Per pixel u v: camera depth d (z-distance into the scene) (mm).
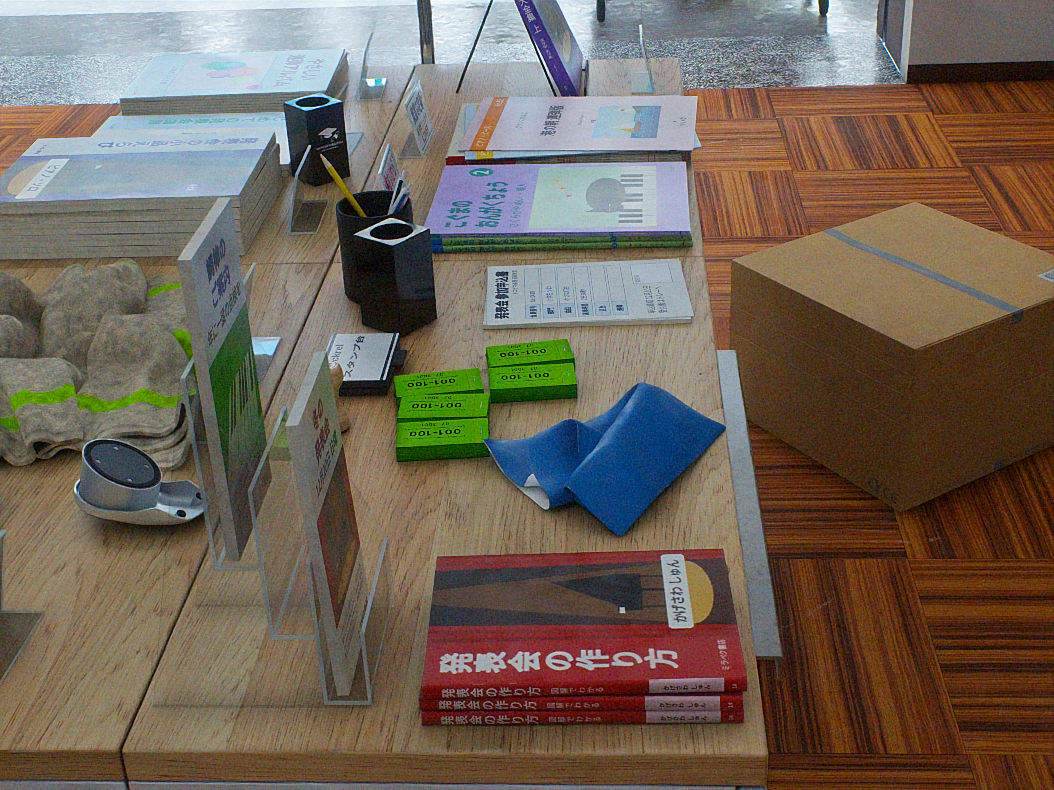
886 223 2782
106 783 979
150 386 1358
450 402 1332
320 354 981
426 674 966
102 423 1317
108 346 1407
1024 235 3473
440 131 2062
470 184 1807
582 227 1668
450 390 1352
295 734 970
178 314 1529
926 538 2395
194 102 2157
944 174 3851
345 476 1021
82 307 1468
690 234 1653
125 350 1400
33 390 1324
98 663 1045
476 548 1151
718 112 4389
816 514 2470
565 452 1230
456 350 1457
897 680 2089
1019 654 2128
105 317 1422
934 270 2578
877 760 1949
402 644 1049
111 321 1413
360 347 1431
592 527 1170
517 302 1537
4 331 1400
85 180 1727
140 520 1176
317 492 937
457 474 1250
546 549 1145
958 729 1995
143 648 1058
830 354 2500
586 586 1044
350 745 958
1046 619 2196
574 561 1072
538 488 1223
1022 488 2513
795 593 2279
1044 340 2490
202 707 998
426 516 1194
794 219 3623
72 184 1717
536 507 1199
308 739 965
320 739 964
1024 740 1971
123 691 1016
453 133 2052
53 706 1006
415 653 1039
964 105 4345
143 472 1204
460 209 1734
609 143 1906
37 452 1314
